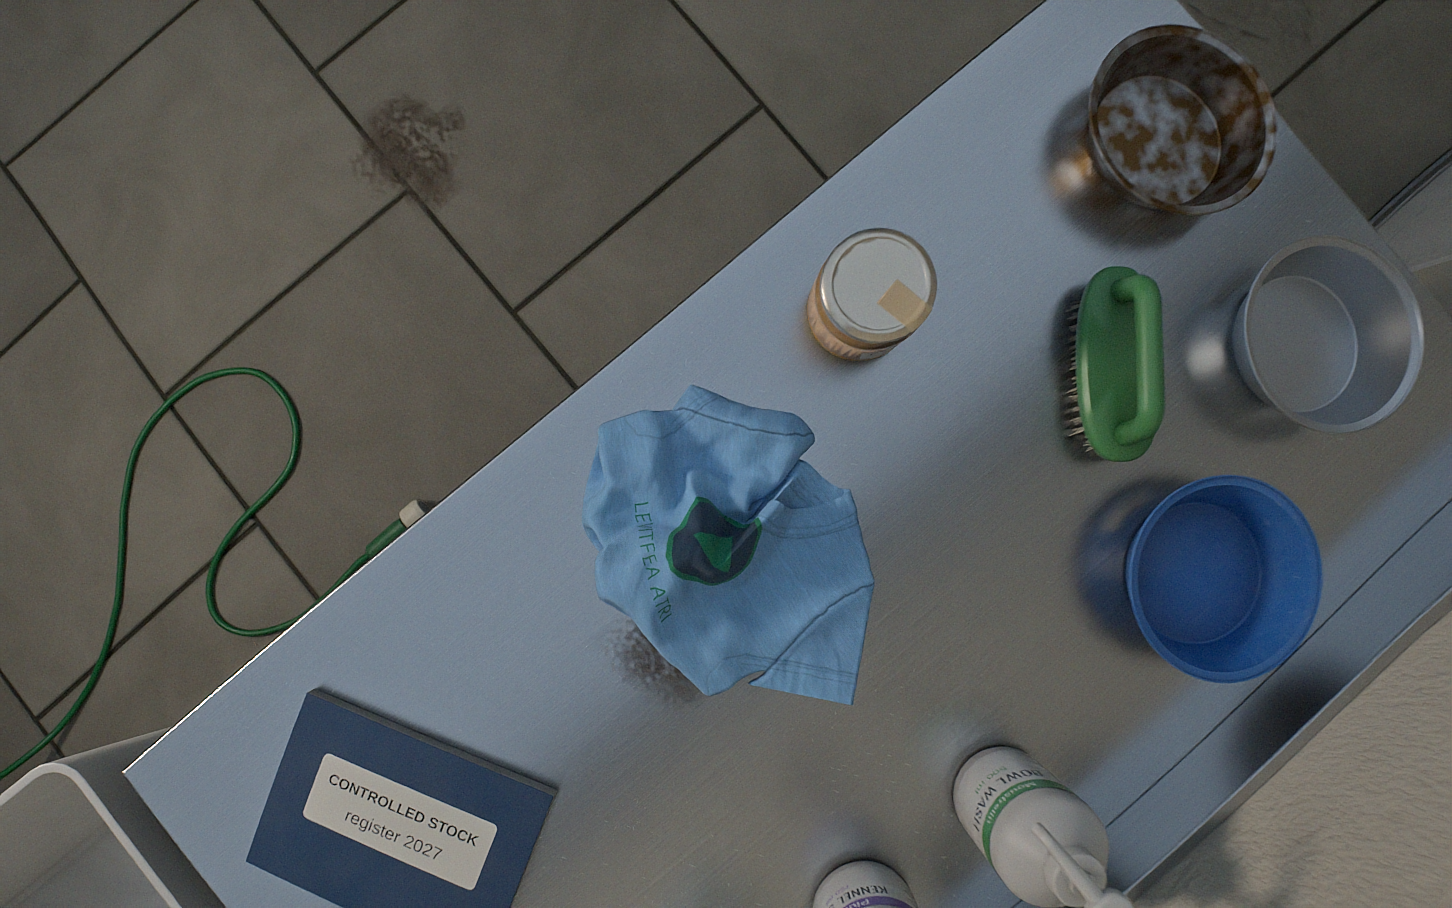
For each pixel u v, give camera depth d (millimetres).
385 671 680
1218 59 656
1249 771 591
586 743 674
